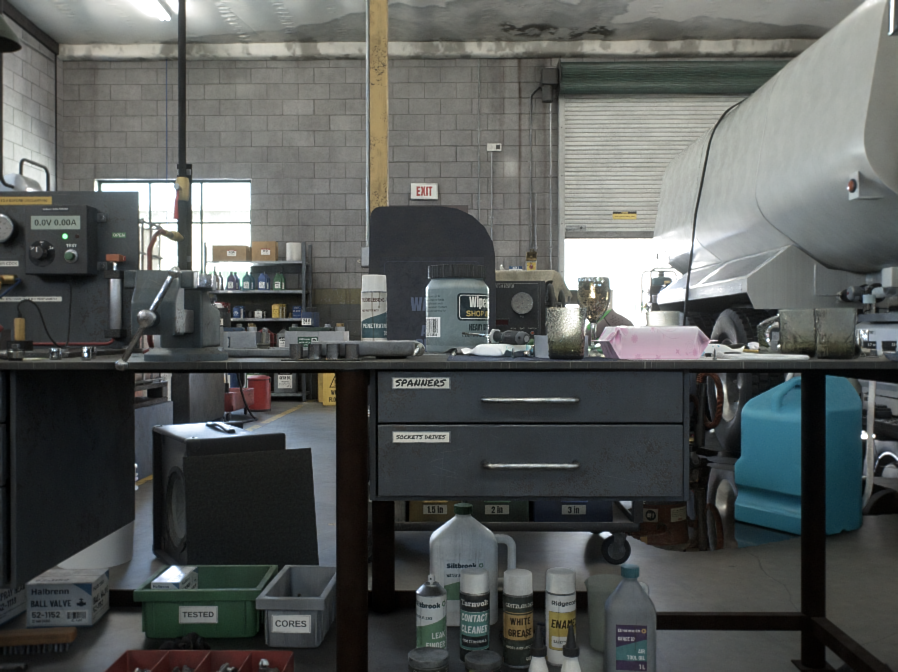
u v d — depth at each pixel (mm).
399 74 10768
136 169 10824
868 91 4054
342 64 10778
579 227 10645
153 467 3291
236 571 2207
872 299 4770
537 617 2167
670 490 1586
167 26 10050
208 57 10694
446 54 10596
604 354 1734
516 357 1758
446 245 3775
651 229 10665
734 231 6201
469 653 1730
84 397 1918
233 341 2161
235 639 2016
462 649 1866
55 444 1781
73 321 2205
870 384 3781
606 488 1588
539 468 1549
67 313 2205
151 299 1483
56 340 2206
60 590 2095
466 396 1591
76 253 2138
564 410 1588
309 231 10795
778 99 5356
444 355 1948
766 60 10694
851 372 1950
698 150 7220
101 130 10829
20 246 2207
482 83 10751
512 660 1841
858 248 4941
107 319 2204
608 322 2107
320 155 10788
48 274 2151
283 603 1940
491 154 10733
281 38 10442
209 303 1674
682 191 7558
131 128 10824
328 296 10795
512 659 1841
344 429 1580
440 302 2097
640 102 10671
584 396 1588
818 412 2183
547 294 4959
